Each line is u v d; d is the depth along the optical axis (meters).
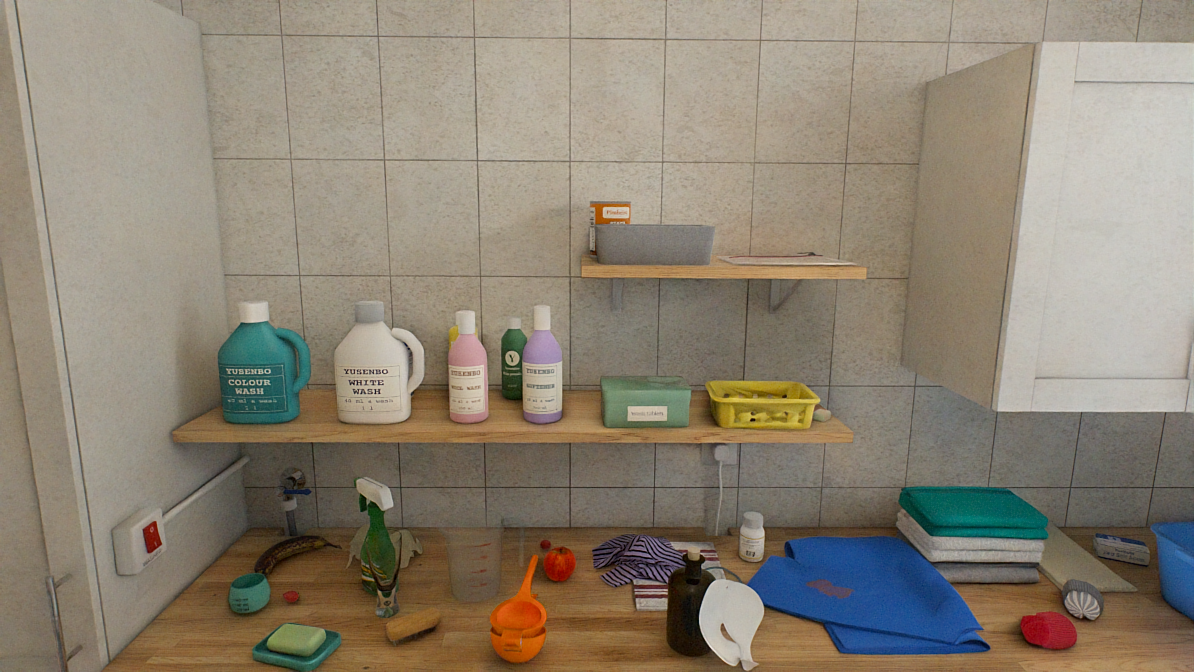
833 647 1.183
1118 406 1.200
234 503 1.547
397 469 1.591
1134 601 1.329
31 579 1.099
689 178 1.476
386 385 1.284
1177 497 1.634
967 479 1.617
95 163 1.102
